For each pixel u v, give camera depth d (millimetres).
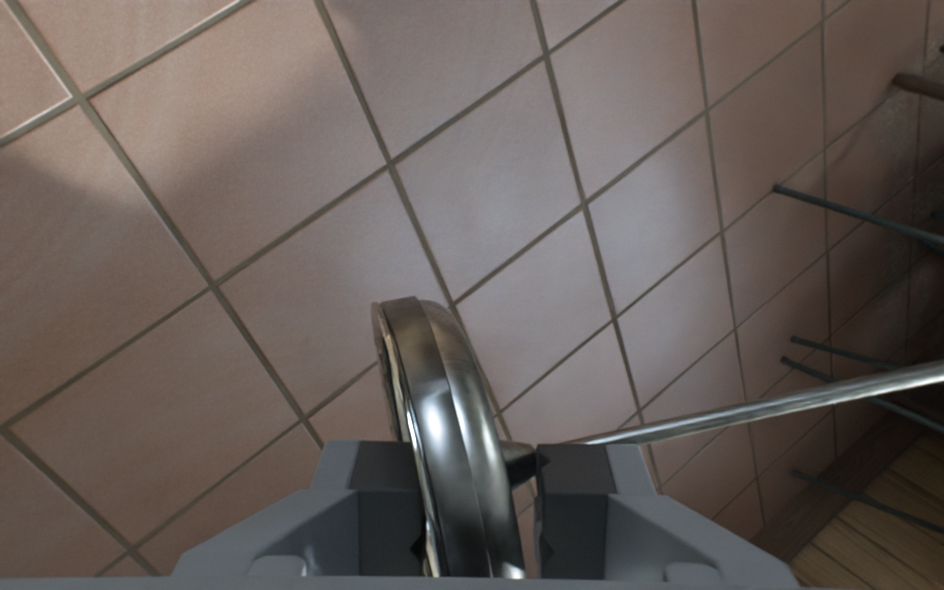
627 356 1939
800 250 2151
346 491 123
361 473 128
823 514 2691
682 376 2099
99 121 1093
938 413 2678
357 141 1307
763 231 2025
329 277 1384
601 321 1831
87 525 1333
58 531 1310
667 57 1605
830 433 2698
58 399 1219
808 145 1976
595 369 1892
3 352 1148
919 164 2285
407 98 1324
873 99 2038
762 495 2621
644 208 1752
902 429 2806
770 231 2041
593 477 128
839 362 2527
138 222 1172
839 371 2551
